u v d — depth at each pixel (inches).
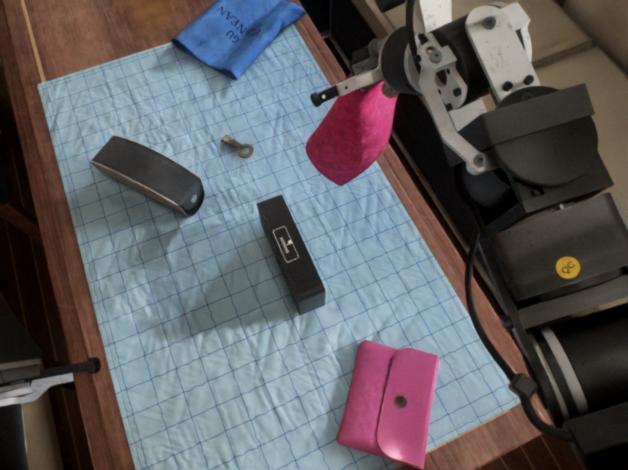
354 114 22.01
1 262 58.03
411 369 23.17
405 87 15.33
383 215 27.63
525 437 22.57
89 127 30.42
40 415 33.67
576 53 49.66
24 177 63.23
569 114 10.88
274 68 32.49
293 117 30.70
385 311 25.19
